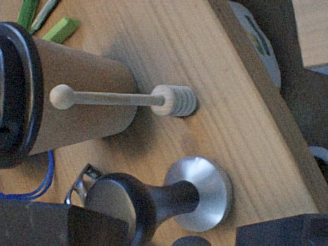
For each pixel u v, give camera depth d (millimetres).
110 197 213
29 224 111
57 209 110
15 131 230
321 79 893
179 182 264
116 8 327
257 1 981
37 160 401
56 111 244
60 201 380
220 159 272
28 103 225
